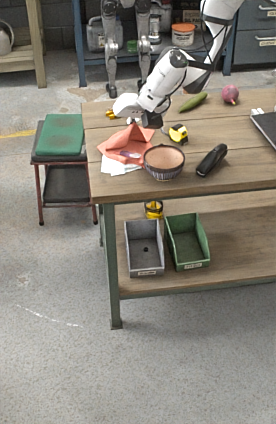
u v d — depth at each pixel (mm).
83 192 2883
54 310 2480
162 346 2328
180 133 2014
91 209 2986
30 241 2812
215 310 2465
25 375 2230
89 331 2392
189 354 2295
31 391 2175
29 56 3851
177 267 2294
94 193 1849
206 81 1763
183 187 1864
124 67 4197
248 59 4013
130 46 3852
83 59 3836
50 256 2731
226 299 2510
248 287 2560
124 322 2425
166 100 1848
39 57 3811
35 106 3795
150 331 2387
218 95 2314
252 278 2297
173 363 2264
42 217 2865
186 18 4099
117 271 2151
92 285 2587
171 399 2141
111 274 2158
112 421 2075
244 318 2427
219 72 4116
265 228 2509
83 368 2253
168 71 1669
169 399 2141
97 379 2214
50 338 2367
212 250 2413
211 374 2221
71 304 2505
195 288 2290
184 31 3864
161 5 4046
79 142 2625
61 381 2208
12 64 3828
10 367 2259
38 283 2601
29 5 3547
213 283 2284
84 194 2871
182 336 2364
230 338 2350
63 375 2229
